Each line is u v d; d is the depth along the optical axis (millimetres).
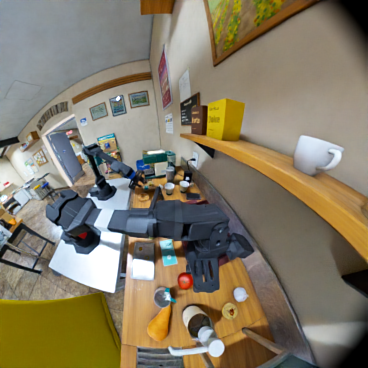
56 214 132
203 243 110
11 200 1965
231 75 123
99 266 283
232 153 132
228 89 168
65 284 573
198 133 305
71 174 3130
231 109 134
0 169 1468
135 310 145
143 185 780
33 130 1499
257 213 170
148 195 641
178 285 202
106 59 732
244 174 228
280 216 90
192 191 617
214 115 185
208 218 89
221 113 156
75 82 1034
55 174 2633
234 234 112
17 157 1919
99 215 149
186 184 616
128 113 1672
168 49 331
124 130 1920
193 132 338
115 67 981
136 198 664
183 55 256
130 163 2482
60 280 599
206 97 301
